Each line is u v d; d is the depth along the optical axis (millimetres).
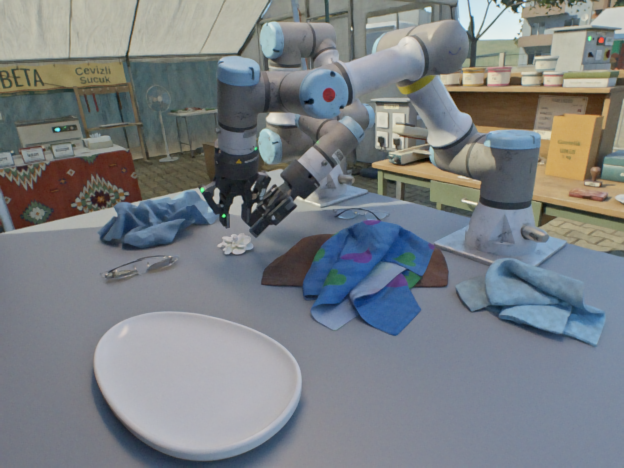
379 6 4689
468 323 539
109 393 420
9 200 2824
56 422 414
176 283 689
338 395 432
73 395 450
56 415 423
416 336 519
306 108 516
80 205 3102
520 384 431
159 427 387
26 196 2867
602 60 4082
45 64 5643
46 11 4727
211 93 7346
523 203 684
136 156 6806
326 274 649
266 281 674
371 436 381
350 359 485
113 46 5930
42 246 883
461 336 514
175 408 413
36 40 5189
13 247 887
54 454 378
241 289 658
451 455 357
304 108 521
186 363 478
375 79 551
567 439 364
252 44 7020
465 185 1630
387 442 373
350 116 877
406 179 1901
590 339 486
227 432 380
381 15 4706
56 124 5247
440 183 1731
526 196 680
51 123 5209
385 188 2049
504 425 383
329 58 912
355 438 380
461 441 370
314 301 612
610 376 433
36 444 389
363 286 621
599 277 631
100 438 393
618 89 1539
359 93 554
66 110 5984
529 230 676
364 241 699
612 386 420
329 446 373
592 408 395
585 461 342
